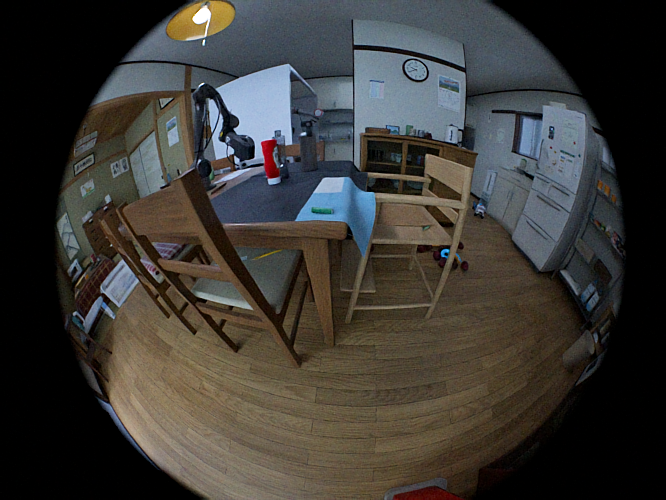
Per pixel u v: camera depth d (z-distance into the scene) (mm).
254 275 546
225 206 382
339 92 2447
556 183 618
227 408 410
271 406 470
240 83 1014
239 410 420
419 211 754
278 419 425
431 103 1208
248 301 337
